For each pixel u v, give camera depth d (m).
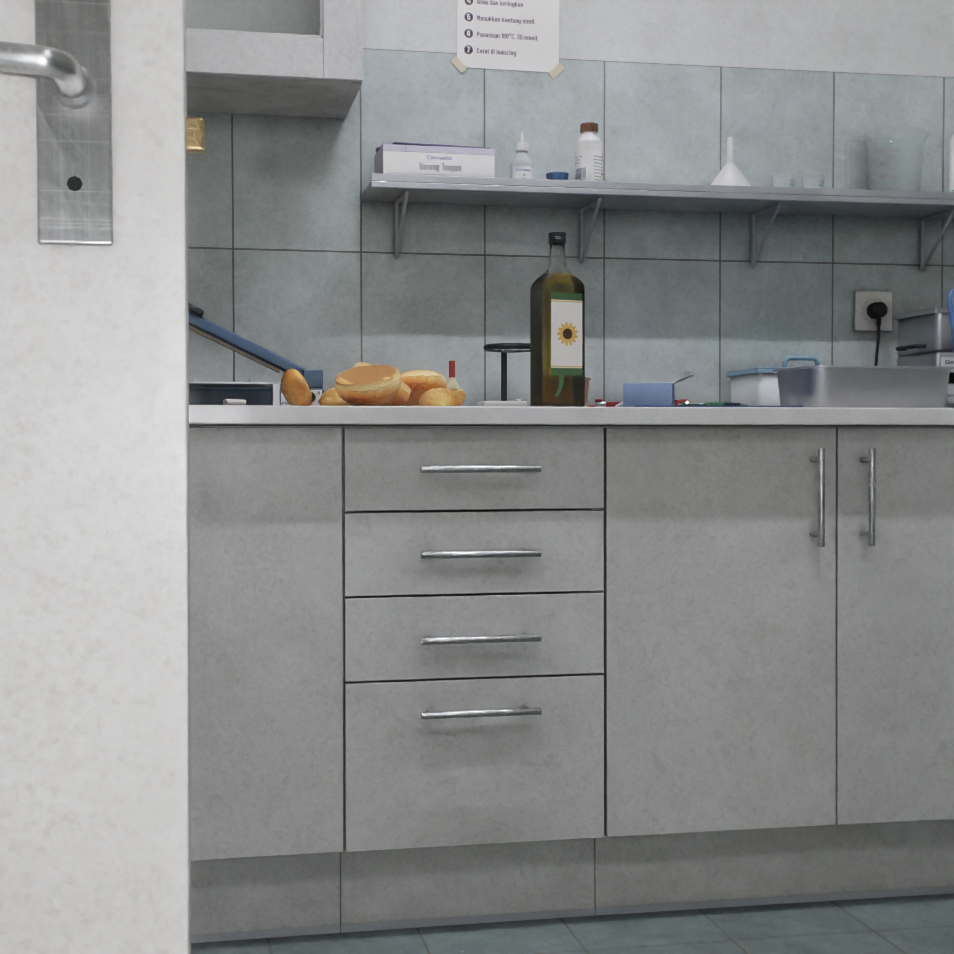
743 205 2.929
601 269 2.966
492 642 2.370
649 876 2.541
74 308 0.842
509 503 2.413
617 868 2.529
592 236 2.961
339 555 2.359
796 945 2.374
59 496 0.842
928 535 2.561
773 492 2.503
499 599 2.413
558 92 2.942
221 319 2.819
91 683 0.847
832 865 2.608
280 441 2.337
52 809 0.845
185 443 0.853
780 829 2.587
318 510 2.351
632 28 2.969
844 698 2.536
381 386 2.338
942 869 2.649
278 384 2.494
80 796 0.847
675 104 2.990
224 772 2.330
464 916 2.478
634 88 2.972
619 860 2.530
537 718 2.429
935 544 2.564
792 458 2.509
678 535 2.471
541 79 2.934
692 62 2.995
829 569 2.526
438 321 2.902
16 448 0.838
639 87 2.974
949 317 2.713
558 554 2.431
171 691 0.855
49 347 0.840
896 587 2.551
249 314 2.830
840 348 3.071
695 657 2.482
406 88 2.881
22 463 0.839
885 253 3.087
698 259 3.006
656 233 2.988
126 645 0.850
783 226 3.041
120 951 0.853
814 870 2.601
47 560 0.842
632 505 2.455
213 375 2.818
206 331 2.664
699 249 3.006
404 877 2.456
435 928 2.455
